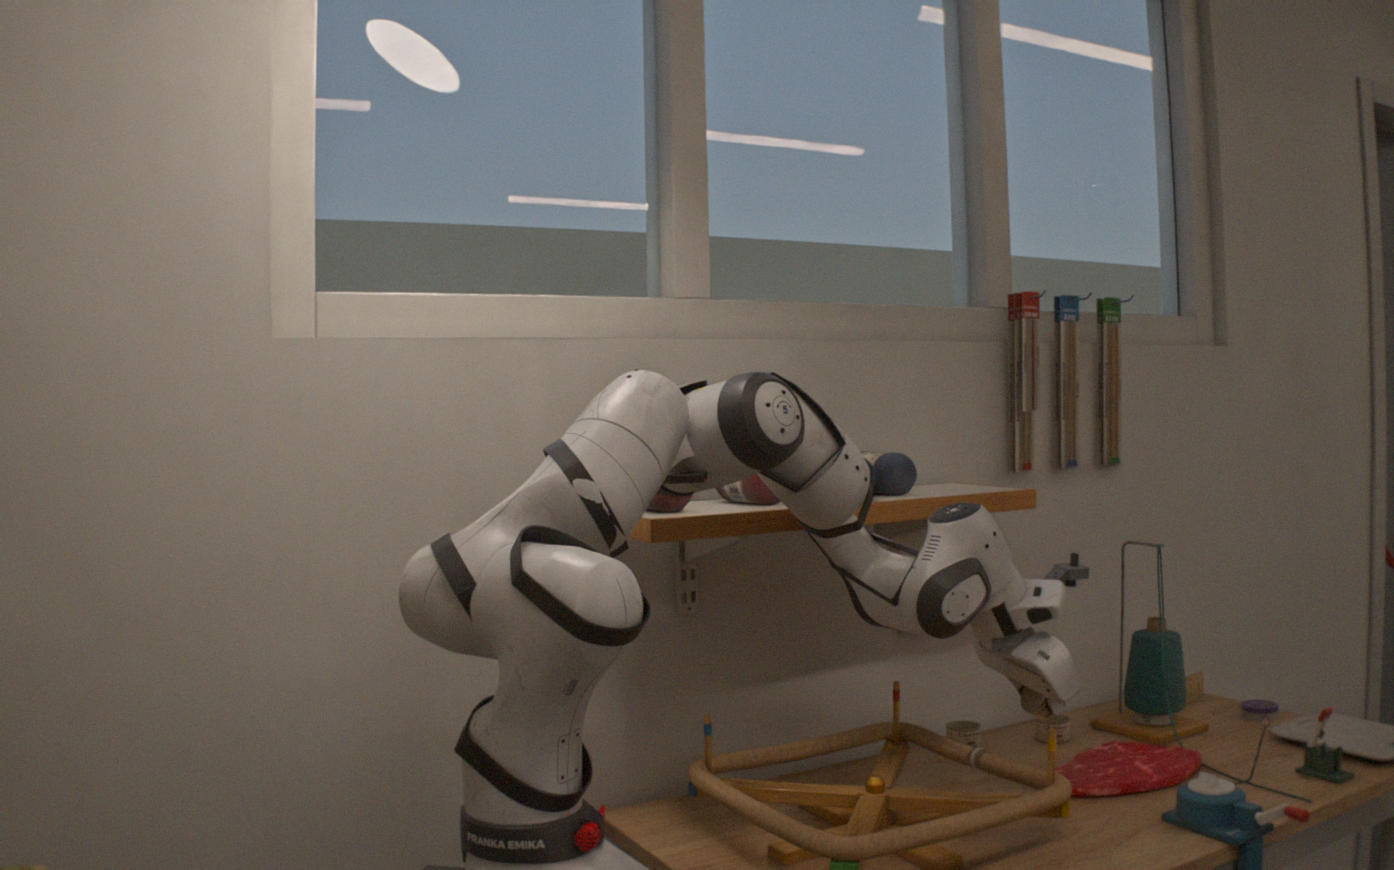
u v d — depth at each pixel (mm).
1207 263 2253
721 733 1696
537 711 1007
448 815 1503
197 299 1353
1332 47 2444
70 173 1280
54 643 1276
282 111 1425
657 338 1642
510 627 997
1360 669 2503
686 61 1694
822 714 1780
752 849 1428
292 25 1428
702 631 1680
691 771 1496
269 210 1392
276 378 1399
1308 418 2379
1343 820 1543
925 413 1868
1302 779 1556
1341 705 2468
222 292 1367
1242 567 2270
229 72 1364
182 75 1338
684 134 1693
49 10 1262
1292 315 2349
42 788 1267
